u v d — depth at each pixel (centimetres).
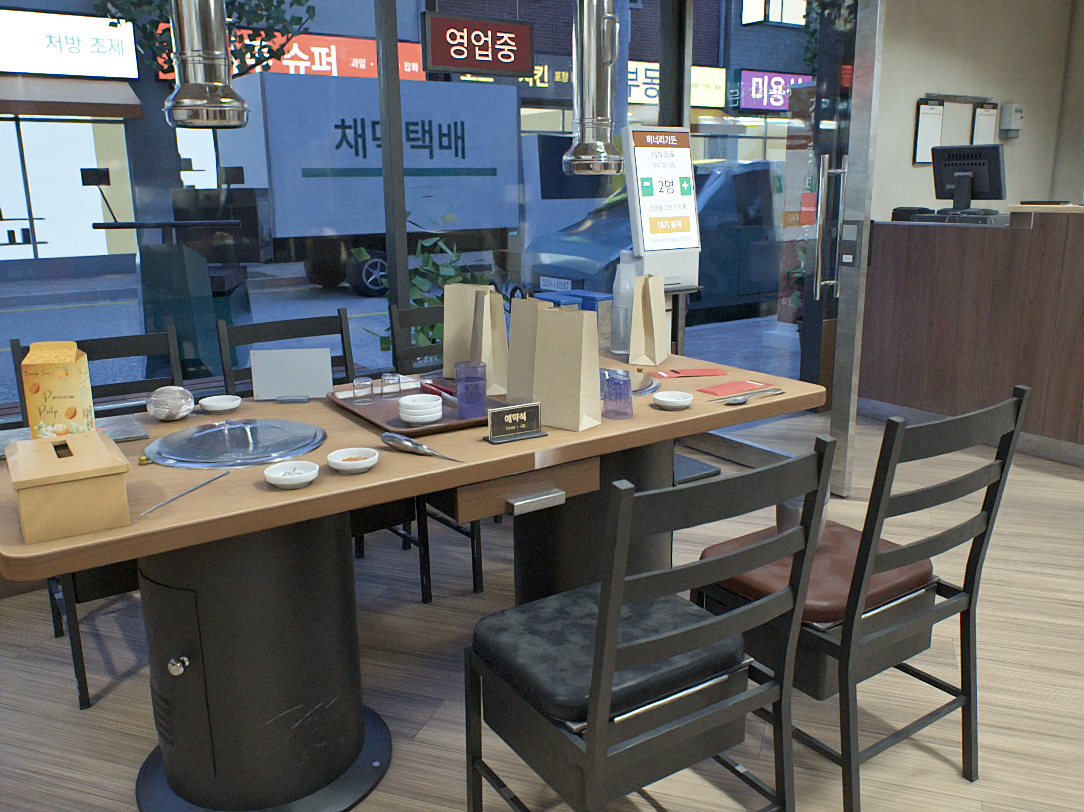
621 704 143.7
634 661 130.7
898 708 218.3
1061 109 576.7
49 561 130.5
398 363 299.2
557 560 224.7
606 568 123.3
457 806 185.9
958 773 194.3
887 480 152.5
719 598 190.4
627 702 144.4
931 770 195.4
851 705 165.9
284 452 174.1
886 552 160.9
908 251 450.3
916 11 478.7
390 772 196.8
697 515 125.9
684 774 195.0
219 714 174.7
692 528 332.6
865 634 178.5
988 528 180.5
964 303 430.2
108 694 228.4
